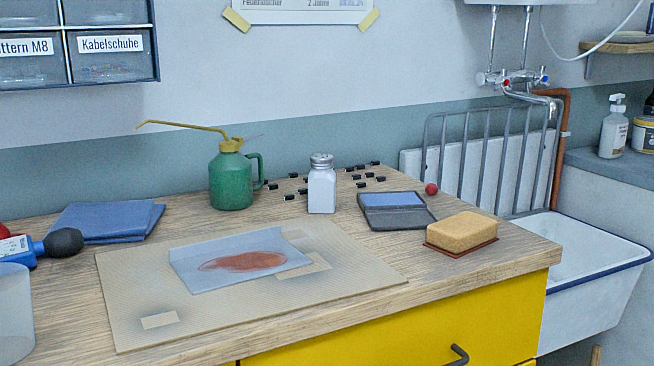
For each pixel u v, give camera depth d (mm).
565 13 1403
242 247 821
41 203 960
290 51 1092
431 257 805
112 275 746
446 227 824
